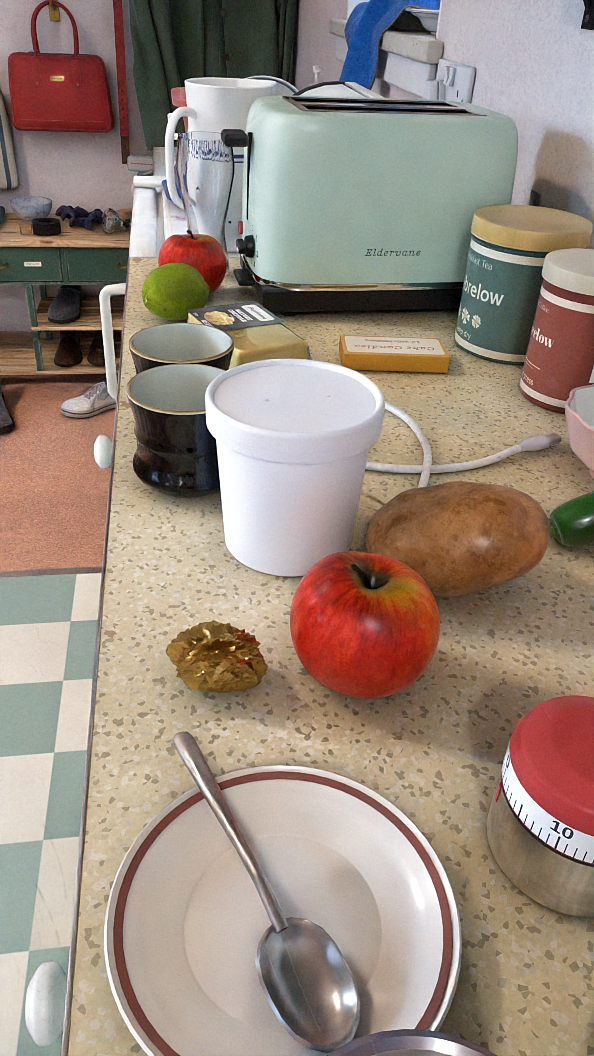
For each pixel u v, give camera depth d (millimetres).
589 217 828
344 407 443
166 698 389
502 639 437
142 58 2433
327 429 420
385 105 821
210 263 845
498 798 316
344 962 273
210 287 863
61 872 1257
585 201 835
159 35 2406
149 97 2491
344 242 802
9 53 2456
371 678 365
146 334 606
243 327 705
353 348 733
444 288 852
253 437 413
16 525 2038
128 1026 253
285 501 438
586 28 809
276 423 423
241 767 357
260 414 431
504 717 389
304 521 447
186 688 395
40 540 1989
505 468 595
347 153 757
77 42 2440
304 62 2375
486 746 374
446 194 796
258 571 476
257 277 836
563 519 499
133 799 340
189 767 334
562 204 883
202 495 532
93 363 2732
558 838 285
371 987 275
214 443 515
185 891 301
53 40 2453
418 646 364
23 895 1223
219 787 331
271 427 419
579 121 840
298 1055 255
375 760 364
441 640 433
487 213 744
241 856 299
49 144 2613
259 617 442
